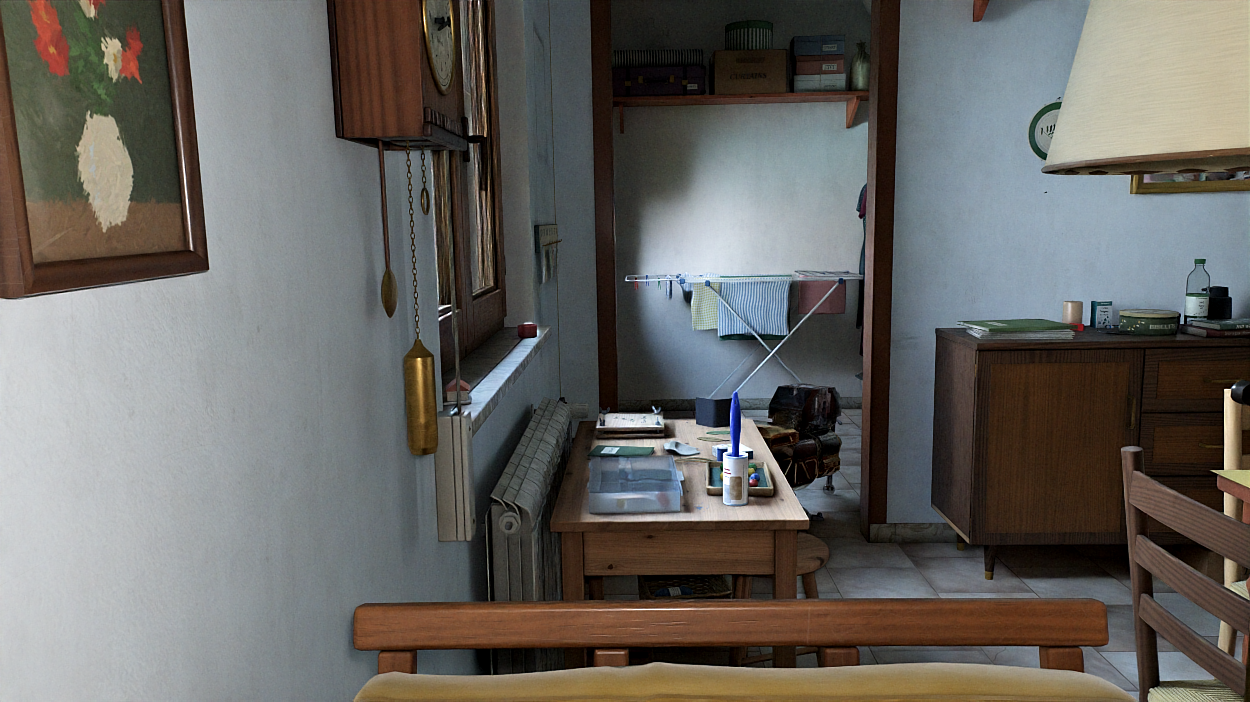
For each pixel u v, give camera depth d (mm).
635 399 6266
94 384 548
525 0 2701
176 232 633
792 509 1823
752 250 6103
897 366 3579
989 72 3413
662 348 6211
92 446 545
